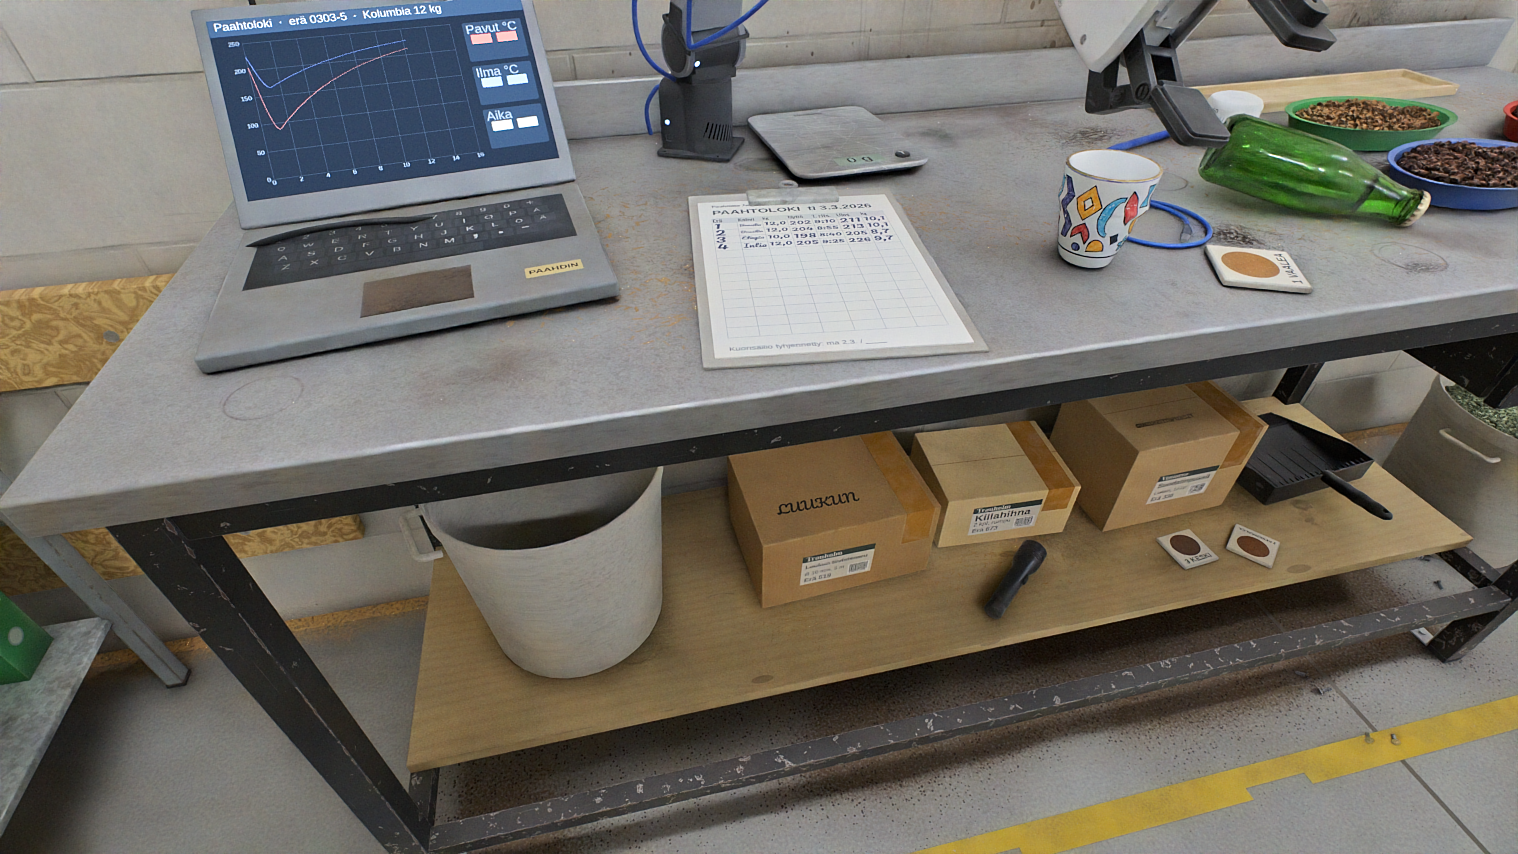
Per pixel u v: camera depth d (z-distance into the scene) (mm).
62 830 1153
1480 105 1051
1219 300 640
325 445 500
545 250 670
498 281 628
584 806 987
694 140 898
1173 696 1315
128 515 485
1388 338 708
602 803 990
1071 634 1415
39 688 1107
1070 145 937
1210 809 1165
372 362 575
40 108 837
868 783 1201
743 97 977
